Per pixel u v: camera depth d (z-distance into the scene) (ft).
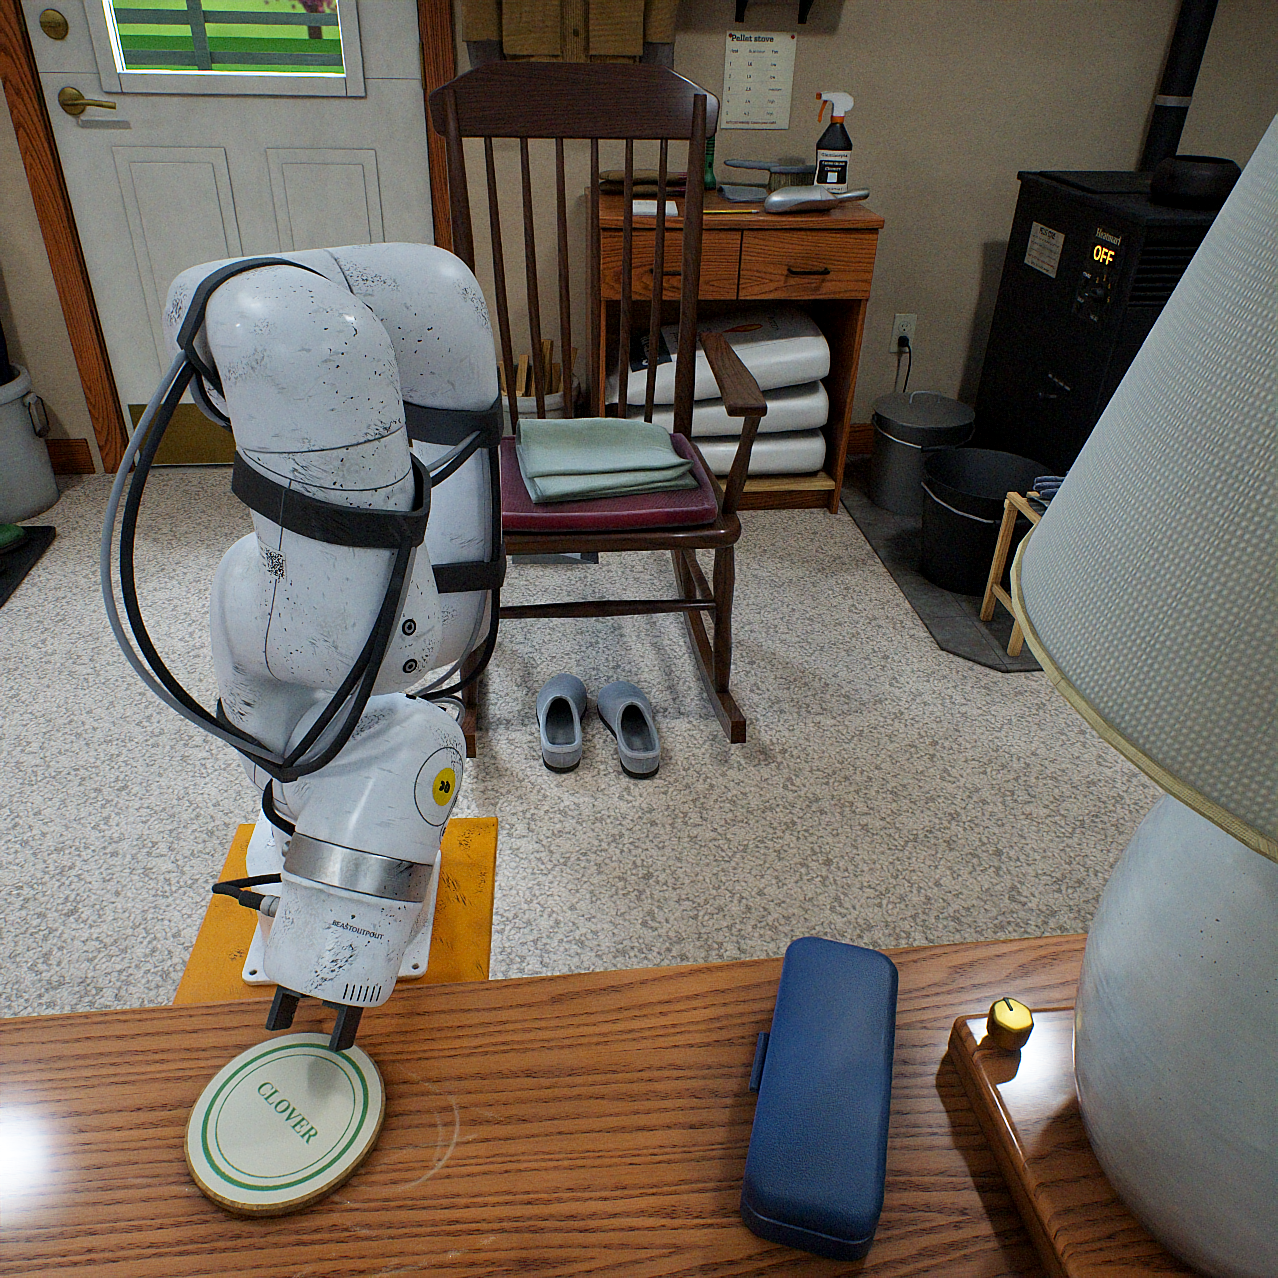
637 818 5.916
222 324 1.495
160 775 6.132
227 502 9.329
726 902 5.389
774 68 8.664
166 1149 1.729
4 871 5.450
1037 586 1.180
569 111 6.229
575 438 6.351
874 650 7.491
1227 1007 1.230
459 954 2.494
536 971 4.982
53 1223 1.623
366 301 1.759
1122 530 1.032
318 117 8.483
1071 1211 1.579
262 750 1.745
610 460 6.180
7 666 7.052
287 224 8.868
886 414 9.031
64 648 7.256
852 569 8.535
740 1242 1.624
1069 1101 1.736
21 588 7.944
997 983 2.062
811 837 5.818
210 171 8.573
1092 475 1.129
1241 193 1.002
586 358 9.610
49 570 8.193
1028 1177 1.630
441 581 2.147
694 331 6.727
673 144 8.894
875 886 5.511
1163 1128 1.352
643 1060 1.895
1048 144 9.256
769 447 9.088
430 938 2.518
